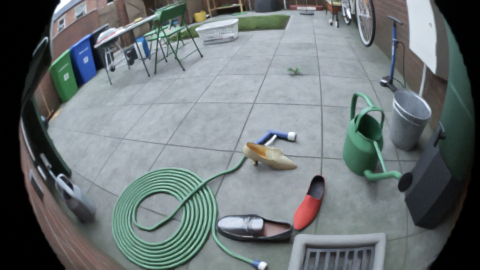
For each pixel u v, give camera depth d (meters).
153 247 0.709
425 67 0.881
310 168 0.951
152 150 1.221
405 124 0.799
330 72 1.645
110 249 0.689
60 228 0.258
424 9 0.472
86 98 2.424
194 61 2.325
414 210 0.584
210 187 0.956
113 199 0.945
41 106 2.253
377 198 0.741
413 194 0.611
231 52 2.342
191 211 0.847
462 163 0.278
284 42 2.394
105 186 1.026
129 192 0.960
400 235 0.558
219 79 1.809
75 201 0.726
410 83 1.320
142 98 1.832
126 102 1.856
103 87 2.527
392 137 0.944
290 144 1.090
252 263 0.627
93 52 3.437
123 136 1.399
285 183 0.913
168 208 0.886
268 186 0.916
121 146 1.307
